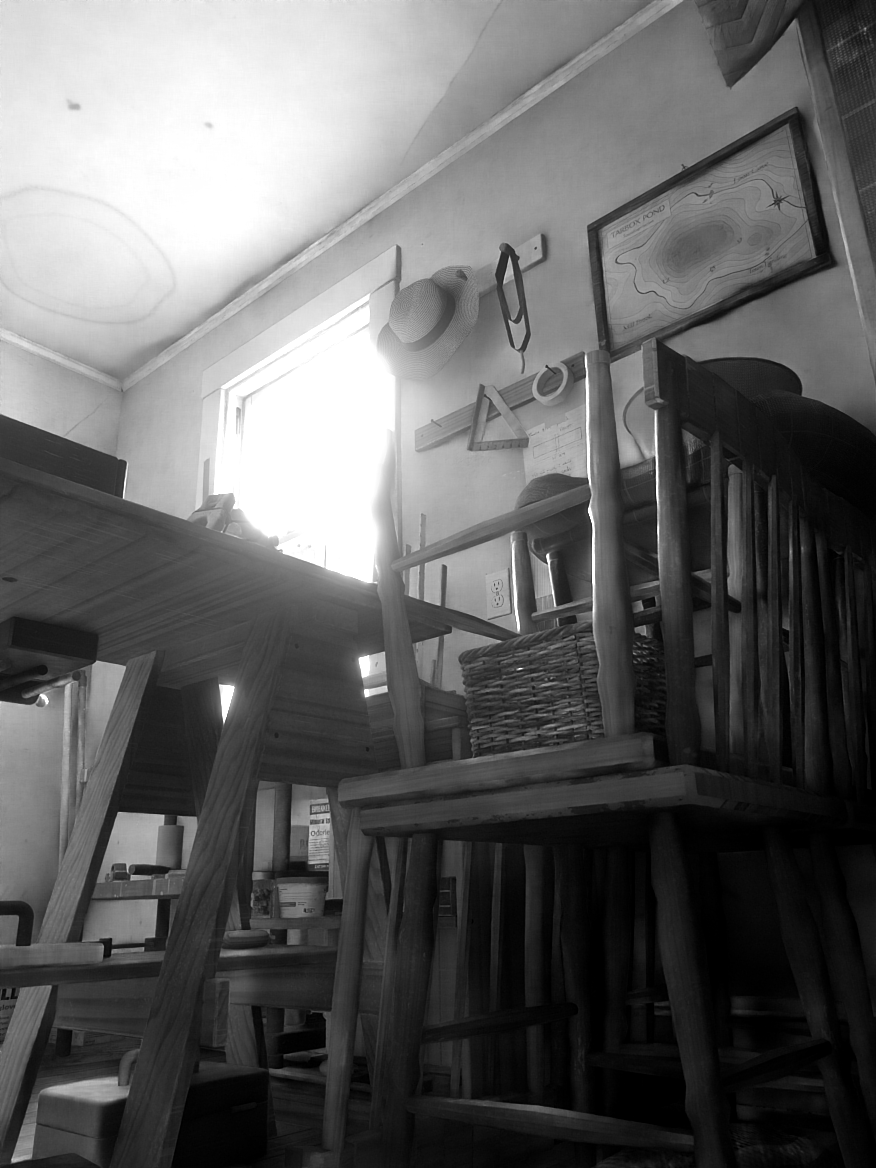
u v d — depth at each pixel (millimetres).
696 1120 740
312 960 1277
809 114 1903
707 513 1396
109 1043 2525
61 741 3256
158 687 1584
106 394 3765
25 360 3518
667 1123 1468
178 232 3007
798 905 1008
